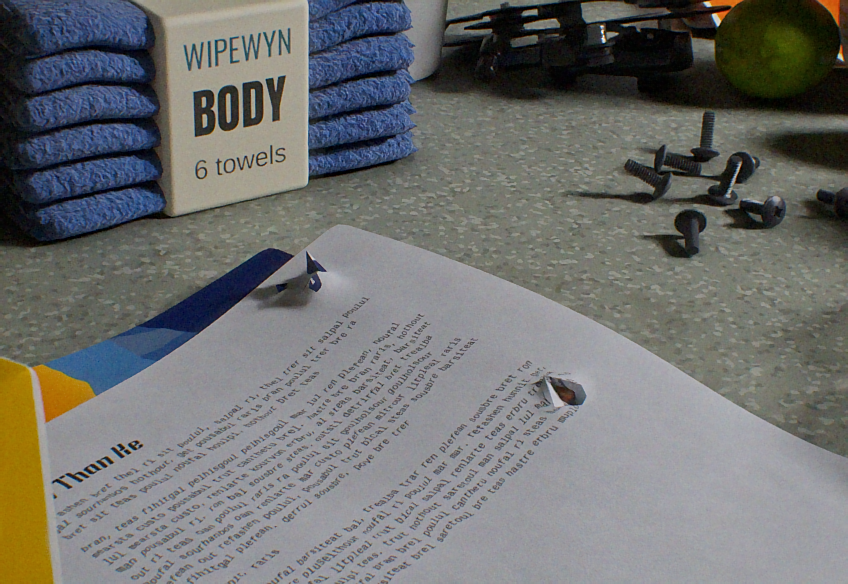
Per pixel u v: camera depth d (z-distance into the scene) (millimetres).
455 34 890
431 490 474
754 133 767
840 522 471
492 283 558
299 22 646
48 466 171
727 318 590
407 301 552
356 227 650
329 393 517
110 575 433
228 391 521
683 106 798
